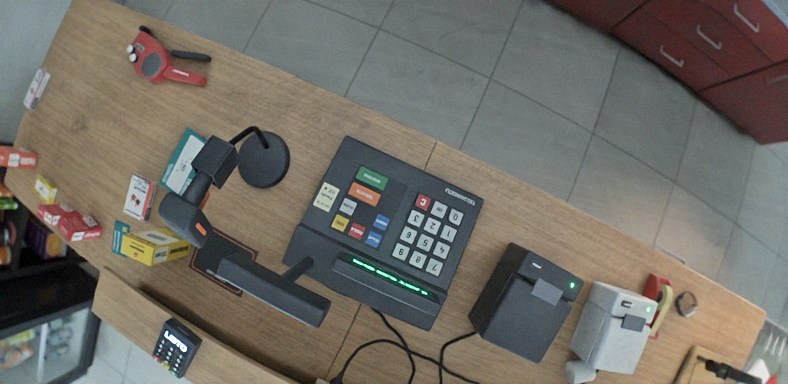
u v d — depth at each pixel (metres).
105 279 0.629
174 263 0.777
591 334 0.693
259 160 0.764
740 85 1.318
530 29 1.725
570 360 0.764
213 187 0.783
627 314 0.641
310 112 0.787
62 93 0.795
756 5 0.886
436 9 1.730
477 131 1.708
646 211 1.689
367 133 0.785
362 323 0.771
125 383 1.668
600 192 1.694
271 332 0.771
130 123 0.790
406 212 0.728
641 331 0.639
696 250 1.679
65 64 0.798
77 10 0.804
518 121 1.708
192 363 0.622
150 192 0.763
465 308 0.771
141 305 0.627
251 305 0.773
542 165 1.700
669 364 0.760
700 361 0.737
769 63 1.067
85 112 0.792
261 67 0.792
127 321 0.626
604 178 1.697
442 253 0.707
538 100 1.711
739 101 1.421
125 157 0.787
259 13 1.736
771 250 1.673
